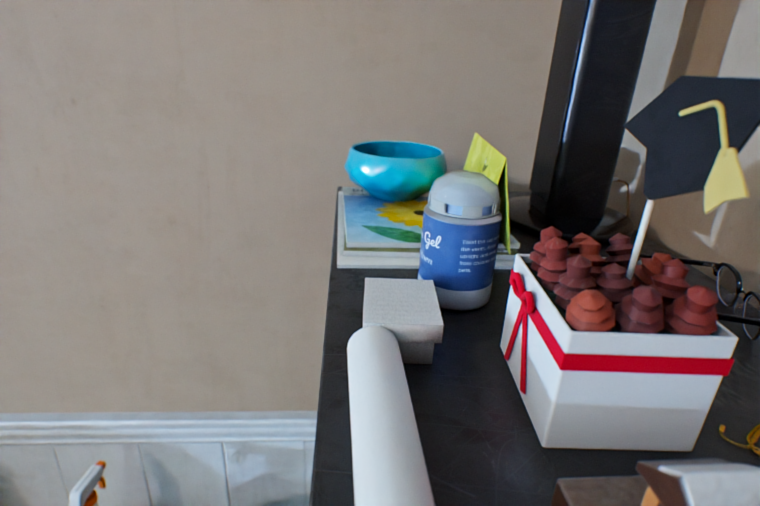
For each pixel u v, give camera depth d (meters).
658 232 0.778
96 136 0.883
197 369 1.105
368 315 0.372
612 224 0.678
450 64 0.871
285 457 1.216
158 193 0.933
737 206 0.622
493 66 0.877
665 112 0.279
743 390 0.371
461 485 0.277
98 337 1.054
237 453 1.201
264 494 1.265
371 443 0.256
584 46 0.595
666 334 0.274
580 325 0.278
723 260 0.643
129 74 0.844
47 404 1.118
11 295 1.000
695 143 0.252
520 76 0.887
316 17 0.826
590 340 0.273
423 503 0.224
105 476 1.204
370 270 0.541
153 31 0.819
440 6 0.831
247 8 0.814
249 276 1.018
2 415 1.116
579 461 0.298
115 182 0.919
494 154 0.559
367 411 0.279
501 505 0.266
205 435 1.161
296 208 0.963
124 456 1.181
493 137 0.930
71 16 0.802
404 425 0.268
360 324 0.434
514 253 0.581
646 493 0.215
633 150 0.850
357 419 0.281
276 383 1.136
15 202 0.922
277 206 0.959
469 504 0.266
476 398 0.348
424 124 0.912
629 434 0.303
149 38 0.823
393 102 0.892
